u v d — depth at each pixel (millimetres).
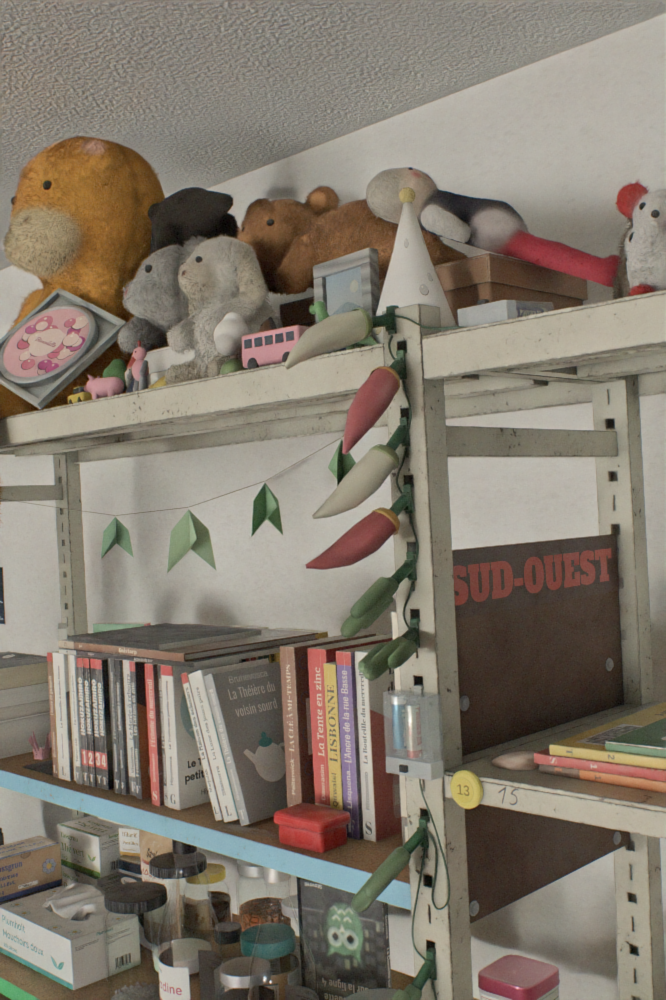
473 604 1067
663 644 1471
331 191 1411
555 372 1148
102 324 1514
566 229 1556
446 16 1418
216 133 1818
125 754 1412
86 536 2472
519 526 1632
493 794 952
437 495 1001
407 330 1002
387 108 1742
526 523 1623
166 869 1583
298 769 1240
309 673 1224
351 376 1056
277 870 1249
